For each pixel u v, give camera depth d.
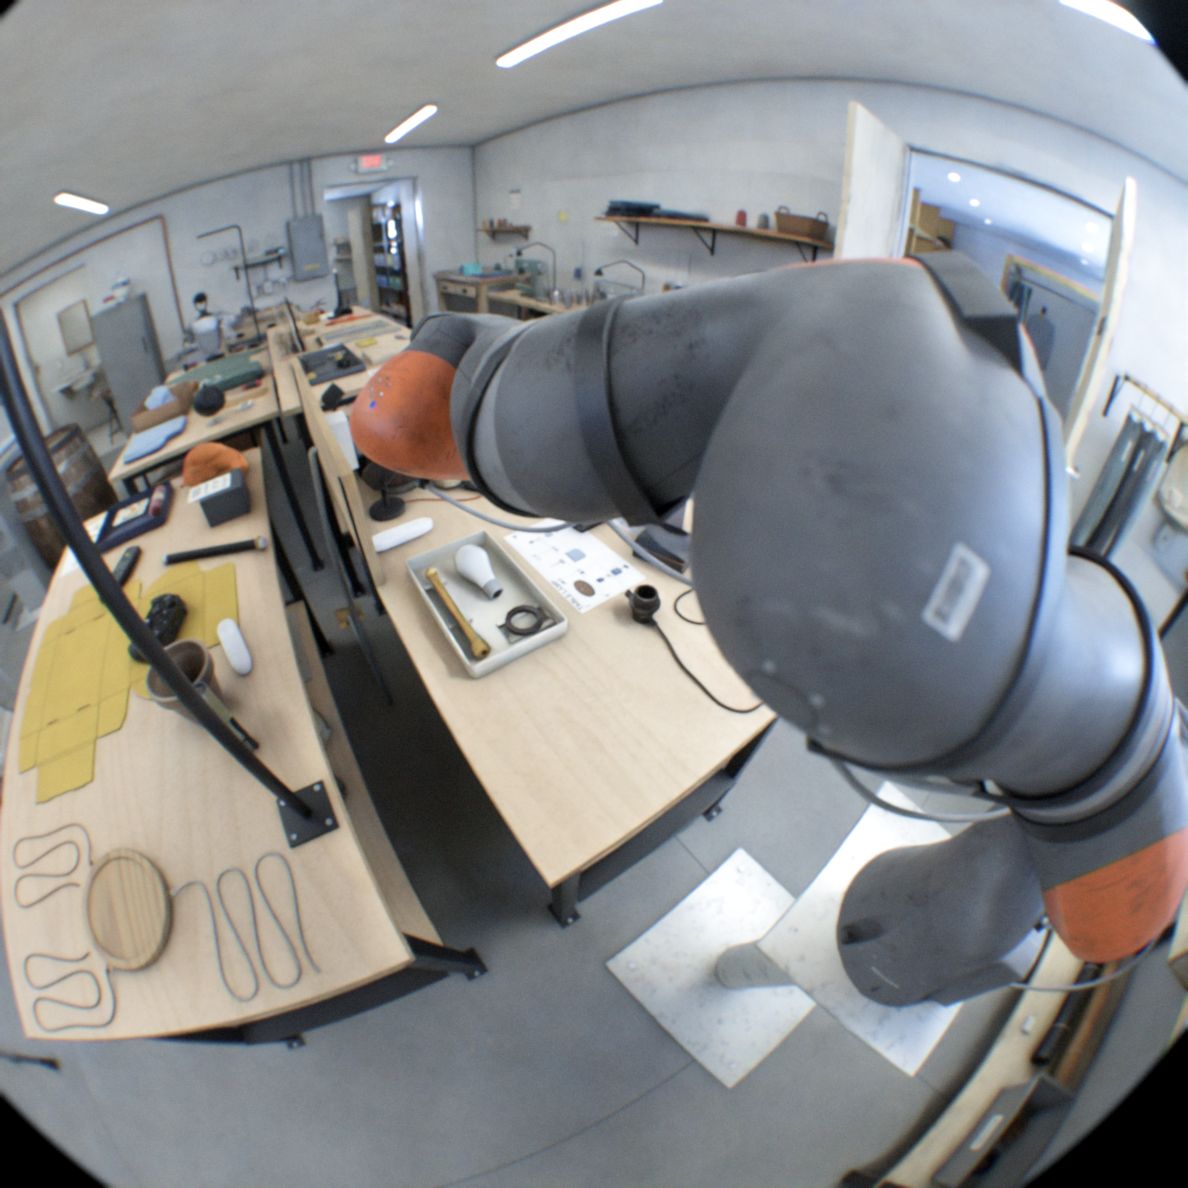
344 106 1.942
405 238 4.831
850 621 0.097
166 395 1.652
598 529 0.897
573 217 3.332
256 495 1.012
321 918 0.364
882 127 1.095
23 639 1.536
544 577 0.791
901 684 0.094
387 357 1.699
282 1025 0.533
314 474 0.921
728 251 2.386
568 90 2.171
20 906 0.207
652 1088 0.628
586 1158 0.463
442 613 0.721
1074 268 2.581
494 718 0.582
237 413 1.602
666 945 0.939
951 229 3.779
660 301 0.213
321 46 1.029
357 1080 0.591
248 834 0.424
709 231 2.420
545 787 0.509
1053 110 0.491
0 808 0.793
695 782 0.511
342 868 0.414
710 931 0.959
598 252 3.295
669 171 2.405
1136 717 0.090
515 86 2.060
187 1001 0.238
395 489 0.982
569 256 3.595
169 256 2.904
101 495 1.794
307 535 1.981
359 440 0.386
